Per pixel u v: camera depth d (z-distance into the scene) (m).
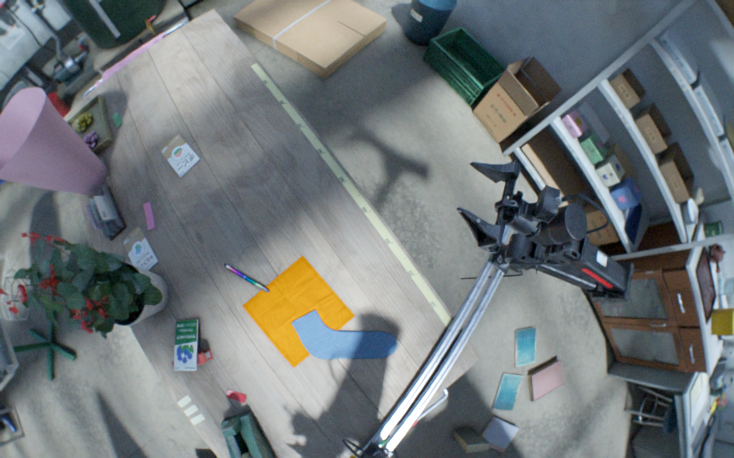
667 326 0.878
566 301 1.482
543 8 1.049
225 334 0.666
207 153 0.748
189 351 0.614
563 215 0.381
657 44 0.482
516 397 1.359
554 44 1.148
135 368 1.301
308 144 0.764
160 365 0.638
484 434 1.301
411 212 1.534
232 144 0.756
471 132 1.648
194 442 1.244
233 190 0.732
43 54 1.376
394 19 1.803
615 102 0.794
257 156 0.752
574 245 0.435
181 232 0.706
